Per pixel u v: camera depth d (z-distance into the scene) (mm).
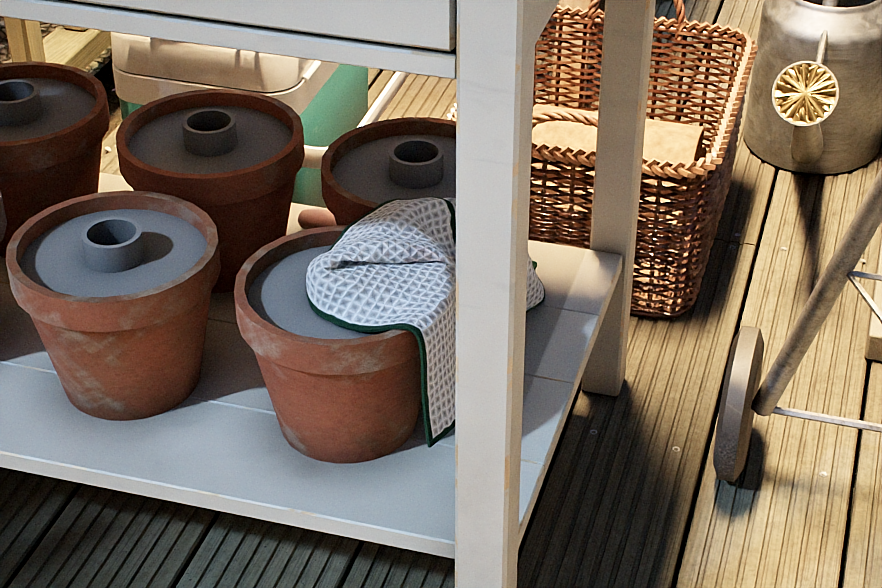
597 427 1631
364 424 1276
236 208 1440
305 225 1585
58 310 1260
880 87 2010
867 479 1568
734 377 1475
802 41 1959
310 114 1760
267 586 1445
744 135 2116
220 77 1693
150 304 1263
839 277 1384
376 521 1252
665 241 1846
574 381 1401
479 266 1031
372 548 1485
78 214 1378
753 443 1612
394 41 961
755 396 1529
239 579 1454
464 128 976
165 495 1294
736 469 1504
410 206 1326
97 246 1295
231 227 1453
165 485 1288
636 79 1459
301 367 1222
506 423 1099
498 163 983
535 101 2052
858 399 1672
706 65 1961
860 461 1592
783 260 1887
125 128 1480
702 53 2357
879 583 1453
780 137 2039
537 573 1463
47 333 1300
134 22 1005
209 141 1455
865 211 1330
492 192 996
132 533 1501
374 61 972
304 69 1716
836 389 1685
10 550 1486
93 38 2098
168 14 1002
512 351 1065
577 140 1919
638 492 1554
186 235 1355
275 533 1501
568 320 1476
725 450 1484
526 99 975
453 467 1305
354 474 1298
